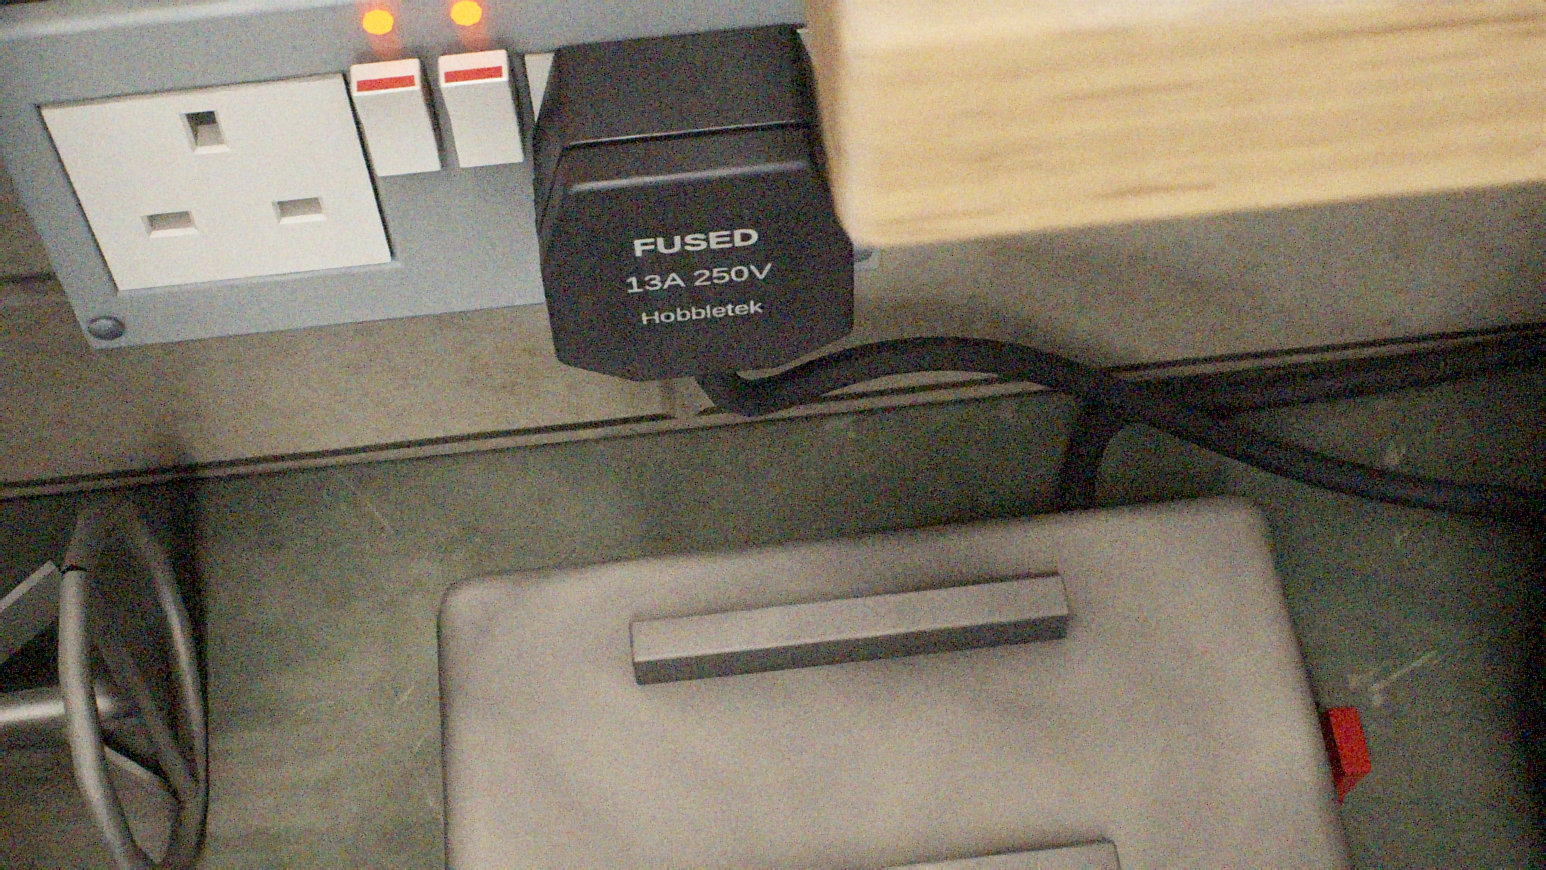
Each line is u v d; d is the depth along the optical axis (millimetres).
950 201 118
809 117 357
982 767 437
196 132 377
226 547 521
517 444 540
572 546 520
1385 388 533
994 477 527
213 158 378
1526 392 537
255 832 484
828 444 533
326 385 511
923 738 440
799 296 378
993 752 439
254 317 415
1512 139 119
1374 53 112
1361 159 119
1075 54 110
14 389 499
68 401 505
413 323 496
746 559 463
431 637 508
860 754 439
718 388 425
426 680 503
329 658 506
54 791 490
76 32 350
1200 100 114
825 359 450
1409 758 488
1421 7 110
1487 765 487
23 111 363
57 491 535
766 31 365
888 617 442
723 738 441
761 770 438
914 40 108
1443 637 503
